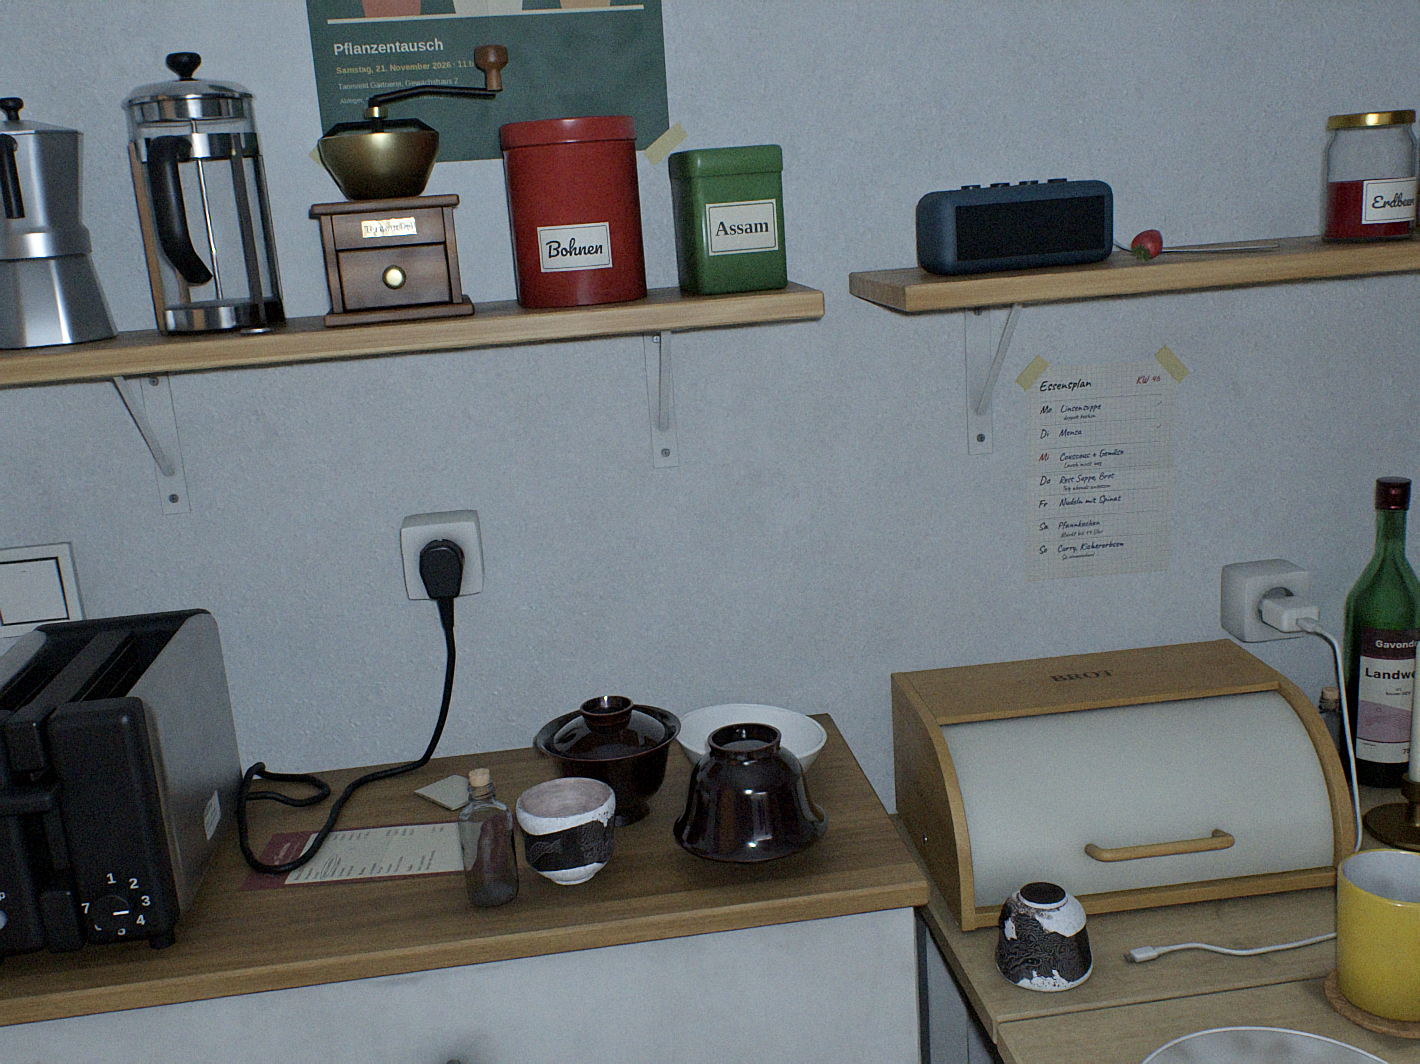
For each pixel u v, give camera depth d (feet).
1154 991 3.467
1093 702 4.063
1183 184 4.236
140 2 3.748
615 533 4.263
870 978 3.438
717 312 3.554
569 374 4.131
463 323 3.479
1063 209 3.746
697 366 4.175
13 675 3.528
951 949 3.747
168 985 3.162
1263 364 4.405
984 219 3.701
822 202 4.108
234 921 3.403
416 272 3.560
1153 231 3.677
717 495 4.276
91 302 3.645
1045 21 4.068
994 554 4.439
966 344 4.250
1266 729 3.963
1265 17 4.148
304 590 4.181
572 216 3.585
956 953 3.709
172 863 3.294
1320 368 4.434
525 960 3.305
